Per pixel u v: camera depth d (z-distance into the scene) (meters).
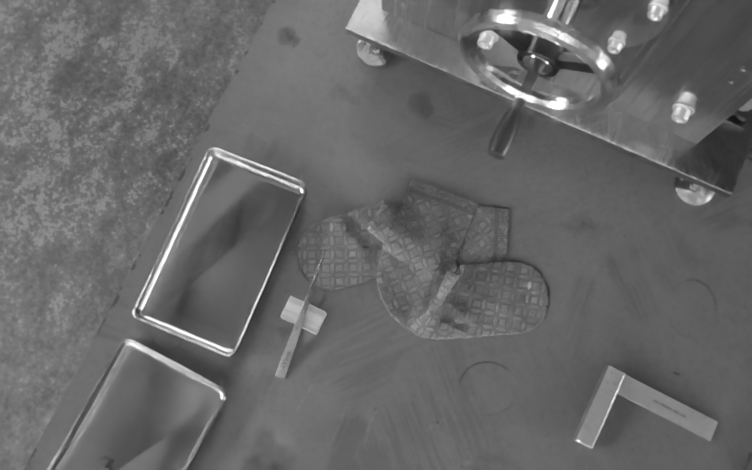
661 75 0.891
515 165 1.090
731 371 1.033
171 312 1.052
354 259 1.063
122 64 1.793
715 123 0.935
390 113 1.107
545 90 1.018
